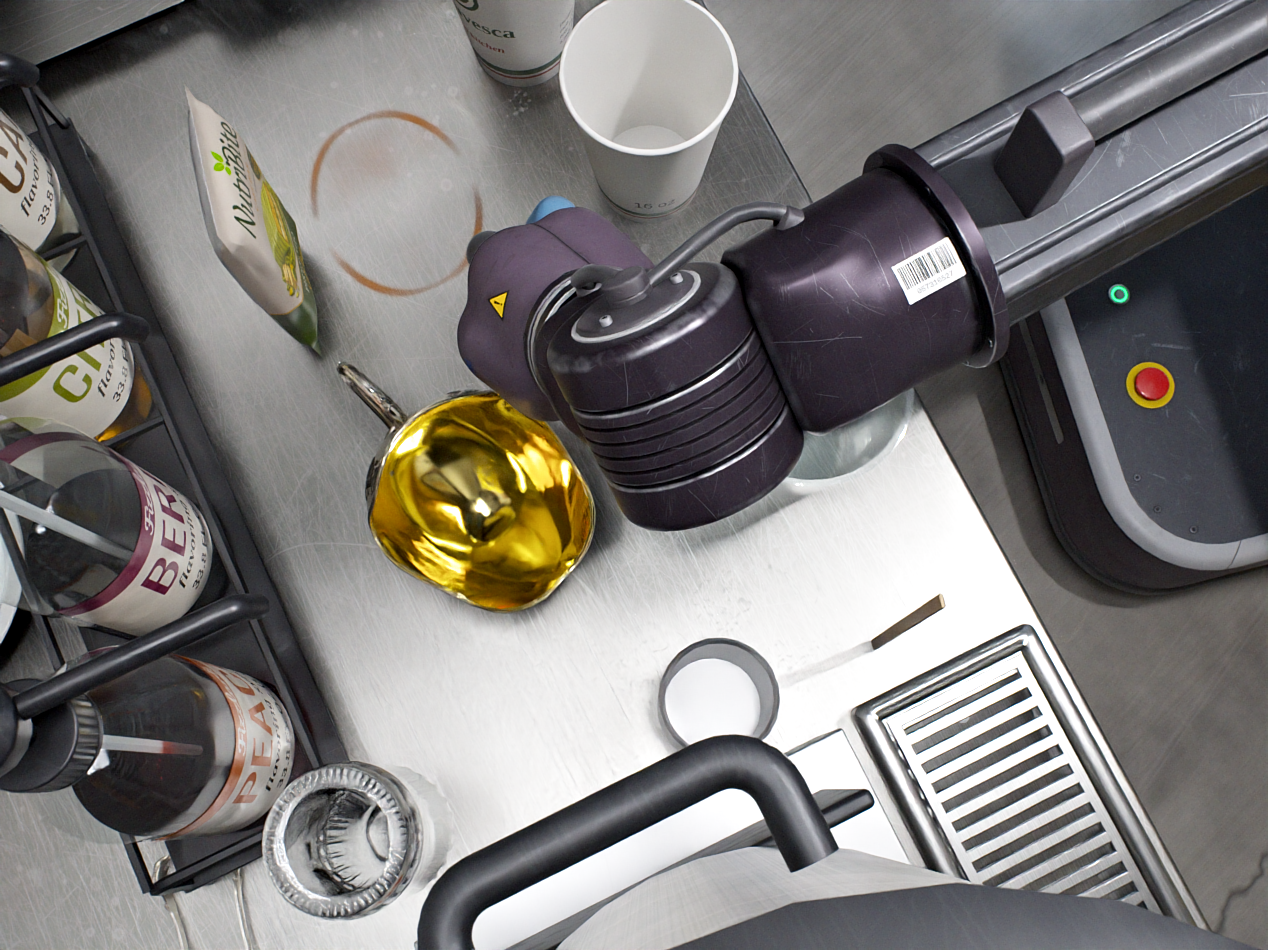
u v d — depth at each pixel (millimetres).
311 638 798
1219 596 1663
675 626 799
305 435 823
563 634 798
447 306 839
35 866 773
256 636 696
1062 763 761
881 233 470
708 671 781
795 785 316
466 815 777
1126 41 490
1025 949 248
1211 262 1483
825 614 800
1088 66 488
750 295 471
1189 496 1431
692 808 690
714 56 758
